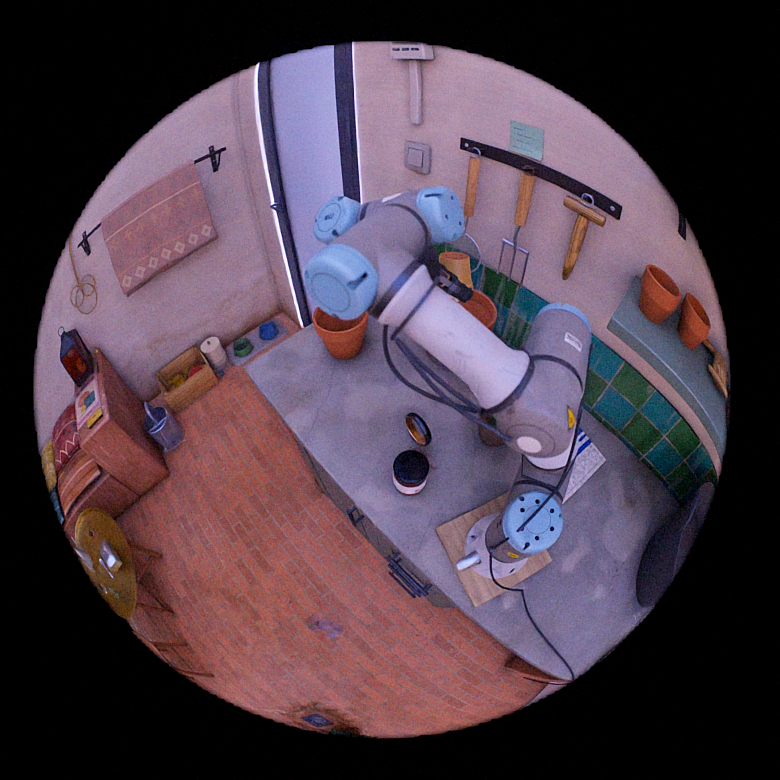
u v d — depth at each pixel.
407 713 0.882
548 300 0.690
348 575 1.330
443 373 0.835
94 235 0.972
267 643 1.116
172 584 1.235
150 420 1.624
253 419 1.801
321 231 0.361
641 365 0.563
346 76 0.621
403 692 0.974
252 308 2.098
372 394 0.805
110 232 0.958
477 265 0.746
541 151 0.462
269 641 1.123
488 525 0.531
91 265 1.070
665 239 0.360
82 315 1.180
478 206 0.679
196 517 1.466
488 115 0.481
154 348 1.710
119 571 0.887
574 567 0.542
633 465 0.658
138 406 1.706
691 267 0.330
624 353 0.589
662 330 0.384
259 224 1.724
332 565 1.357
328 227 0.354
